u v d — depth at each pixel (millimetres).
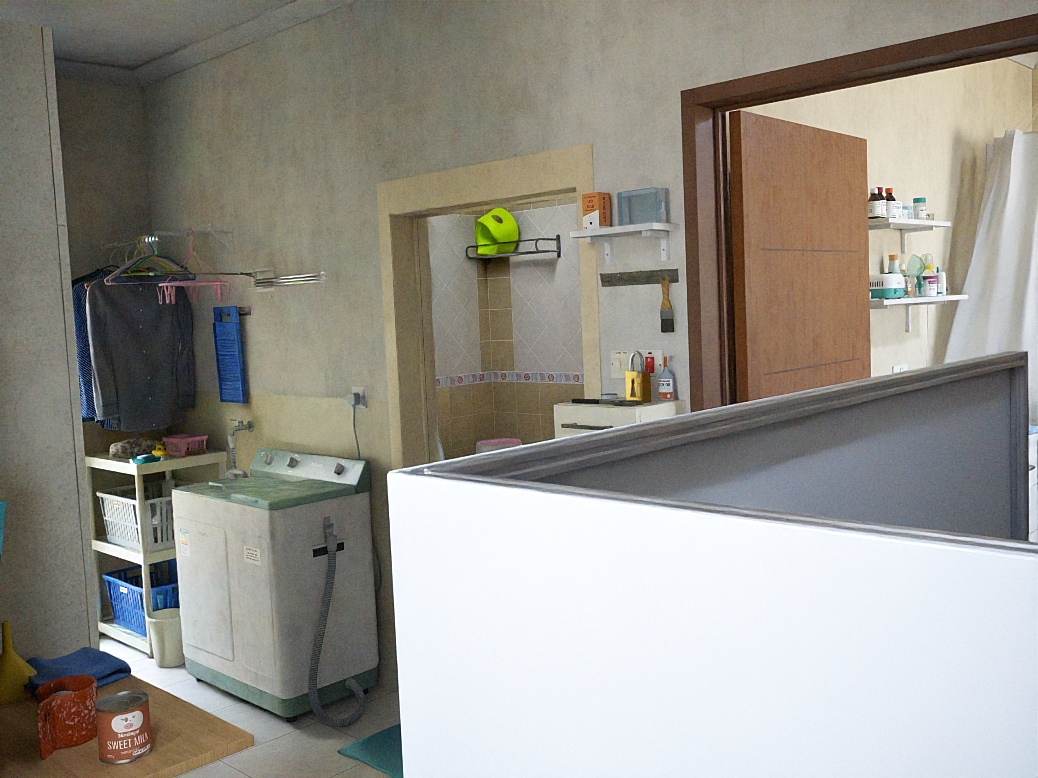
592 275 3047
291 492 3704
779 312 3027
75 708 1496
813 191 3184
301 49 3993
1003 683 376
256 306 4385
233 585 3779
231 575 3783
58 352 1889
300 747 3451
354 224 3852
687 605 472
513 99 3220
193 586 3996
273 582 3582
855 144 3416
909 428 1210
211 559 3875
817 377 3228
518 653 553
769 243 2972
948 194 4639
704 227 2792
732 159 2862
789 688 438
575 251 6139
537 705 546
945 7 2272
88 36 4268
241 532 3701
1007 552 374
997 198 4528
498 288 6627
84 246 4751
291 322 4207
